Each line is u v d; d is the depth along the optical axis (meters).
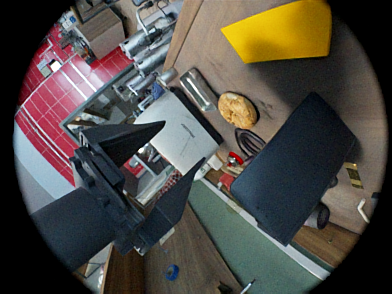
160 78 0.432
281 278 0.383
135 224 0.108
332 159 0.166
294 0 0.123
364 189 0.217
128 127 0.157
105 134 0.139
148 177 2.416
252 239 0.546
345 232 0.340
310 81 0.175
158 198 1.227
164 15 1.417
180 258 0.666
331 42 0.127
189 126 0.518
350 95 0.148
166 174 1.894
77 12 1.318
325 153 0.166
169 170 1.938
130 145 0.170
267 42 0.172
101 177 0.113
